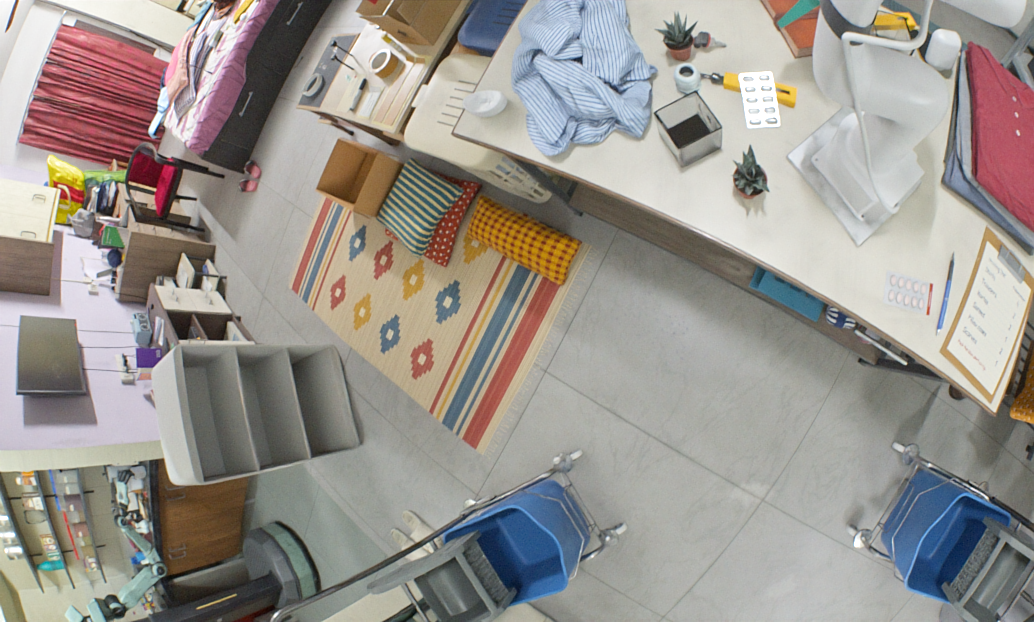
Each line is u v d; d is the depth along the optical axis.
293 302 2.143
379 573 1.784
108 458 1.189
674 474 1.266
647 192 0.649
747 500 1.149
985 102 0.297
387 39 1.228
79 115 2.740
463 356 1.632
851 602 0.899
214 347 1.341
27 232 1.269
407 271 1.782
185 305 2.066
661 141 0.642
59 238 2.049
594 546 1.355
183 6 3.477
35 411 0.928
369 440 1.832
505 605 0.957
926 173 0.434
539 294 1.514
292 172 2.263
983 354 0.369
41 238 1.391
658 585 1.237
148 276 2.251
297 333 2.110
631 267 1.383
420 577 1.045
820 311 0.969
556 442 1.451
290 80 2.439
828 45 0.258
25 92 1.842
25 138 2.096
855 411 1.019
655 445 1.303
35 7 1.312
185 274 2.319
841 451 1.026
